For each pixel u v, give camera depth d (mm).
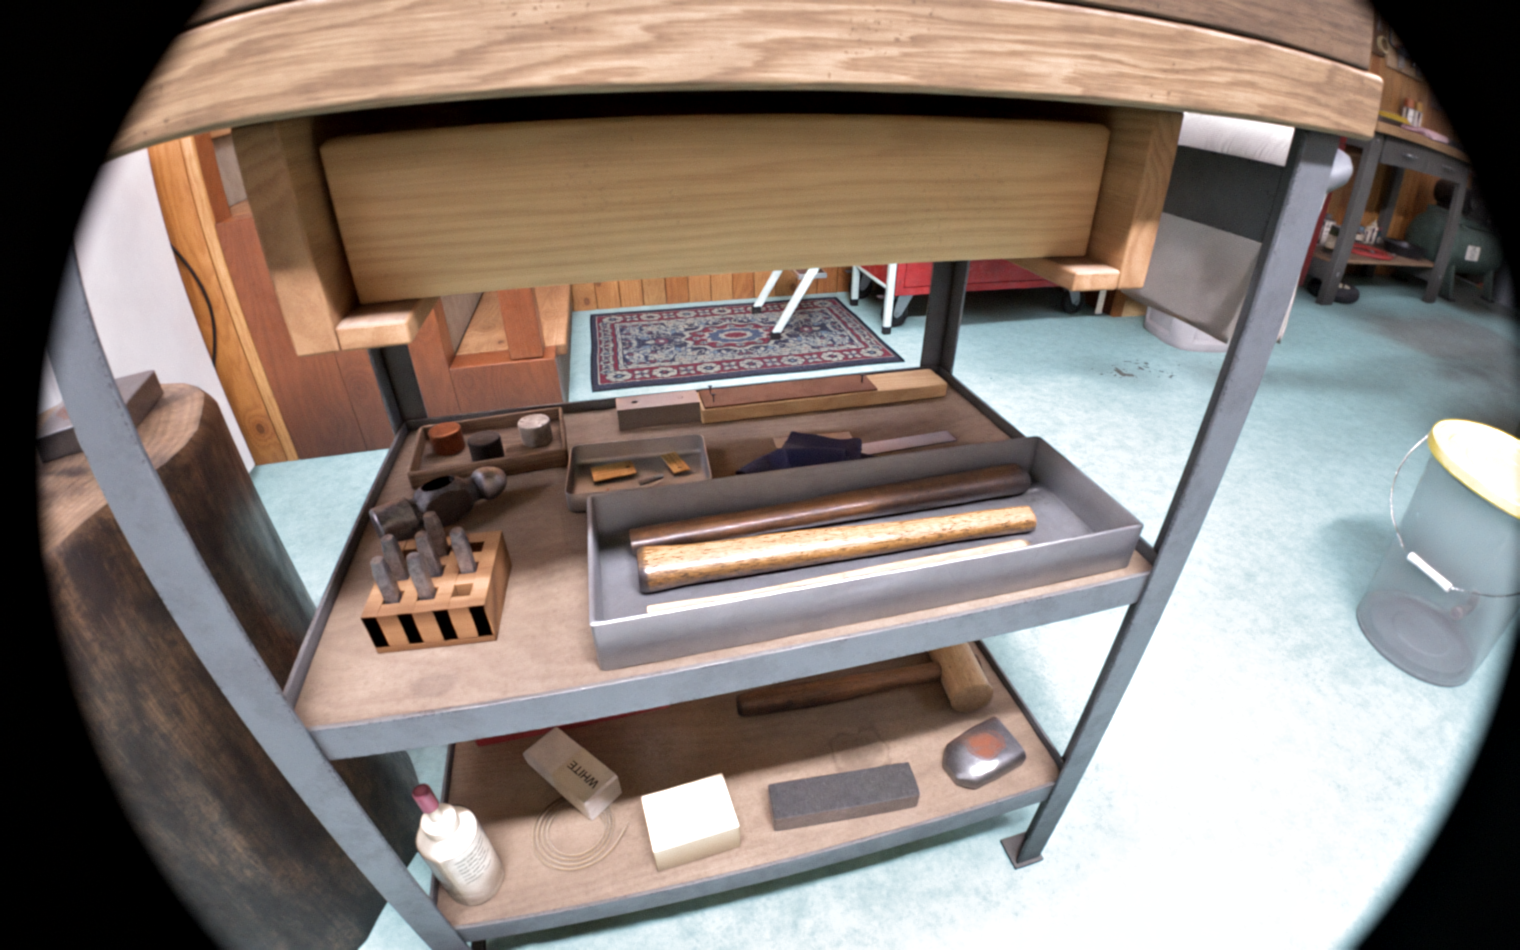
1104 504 534
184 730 447
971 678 731
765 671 434
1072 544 482
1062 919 692
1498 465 863
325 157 254
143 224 1048
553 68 215
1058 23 250
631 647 419
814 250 335
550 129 274
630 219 304
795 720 739
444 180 273
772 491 564
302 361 1408
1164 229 546
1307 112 300
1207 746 884
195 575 285
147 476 254
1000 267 2268
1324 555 1254
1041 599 473
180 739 443
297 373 1419
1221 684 980
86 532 367
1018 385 1939
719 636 434
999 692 774
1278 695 955
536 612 470
